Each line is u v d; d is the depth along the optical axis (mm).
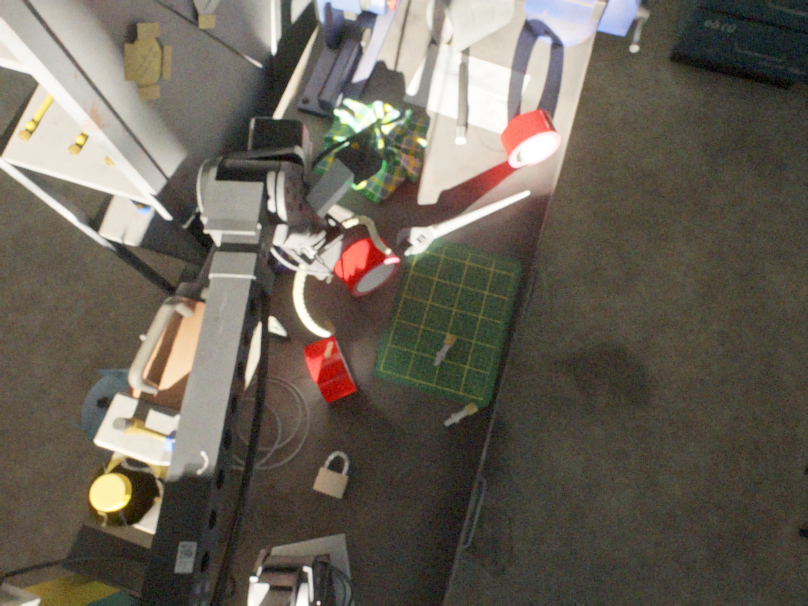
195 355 386
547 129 978
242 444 899
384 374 934
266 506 868
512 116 1109
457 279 991
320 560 732
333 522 860
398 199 1048
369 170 587
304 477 882
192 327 696
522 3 1209
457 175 1065
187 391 375
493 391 927
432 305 975
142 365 619
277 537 853
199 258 1291
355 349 952
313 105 1103
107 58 717
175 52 851
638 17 1117
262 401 421
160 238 1308
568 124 1104
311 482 880
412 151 1076
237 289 409
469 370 936
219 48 967
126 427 620
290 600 619
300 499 871
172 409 667
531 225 1029
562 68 1150
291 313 973
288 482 880
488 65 1152
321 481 865
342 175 583
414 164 1056
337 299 982
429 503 869
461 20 1064
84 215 1294
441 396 922
